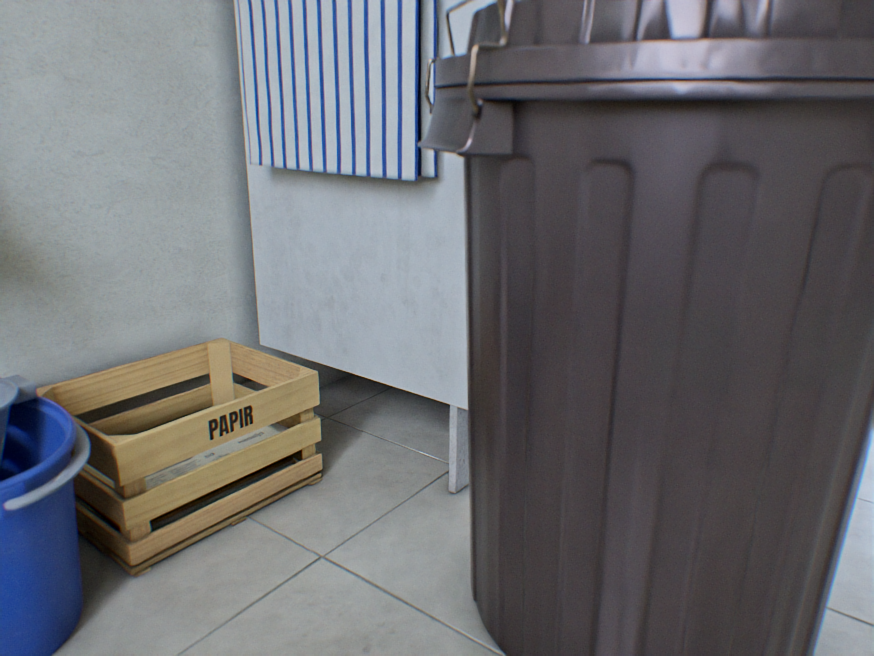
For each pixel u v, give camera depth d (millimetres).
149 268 1185
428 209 1036
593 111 547
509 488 734
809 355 581
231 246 1311
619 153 545
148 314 1200
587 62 511
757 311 557
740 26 497
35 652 786
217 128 1239
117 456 881
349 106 992
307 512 1091
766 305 555
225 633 842
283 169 1210
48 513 764
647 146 534
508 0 601
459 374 1076
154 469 926
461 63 613
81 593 880
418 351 1117
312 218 1194
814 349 580
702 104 512
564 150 572
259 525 1056
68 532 811
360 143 995
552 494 679
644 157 538
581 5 539
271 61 1064
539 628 742
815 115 506
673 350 578
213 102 1223
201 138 1217
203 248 1263
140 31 1097
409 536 1032
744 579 655
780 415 597
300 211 1209
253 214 1289
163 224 1190
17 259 1017
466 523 1066
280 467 1157
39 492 717
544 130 581
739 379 578
